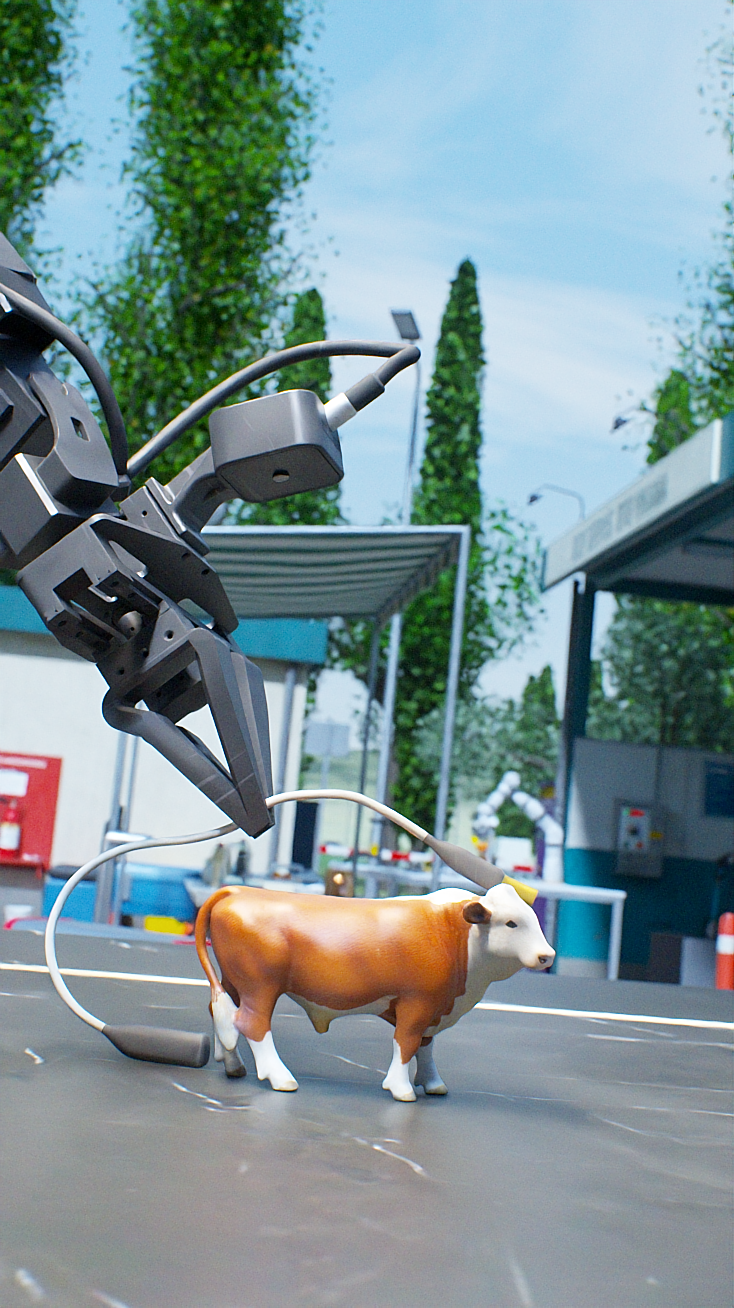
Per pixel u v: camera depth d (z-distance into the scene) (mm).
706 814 13292
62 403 673
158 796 13772
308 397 635
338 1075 622
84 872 628
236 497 667
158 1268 324
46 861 13565
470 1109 568
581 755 13210
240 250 20472
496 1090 621
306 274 21291
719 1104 641
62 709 13746
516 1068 694
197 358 20651
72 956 1057
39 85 20814
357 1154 465
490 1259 357
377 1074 635
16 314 708
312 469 651
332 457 644
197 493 651
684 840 13247
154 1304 300
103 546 581
